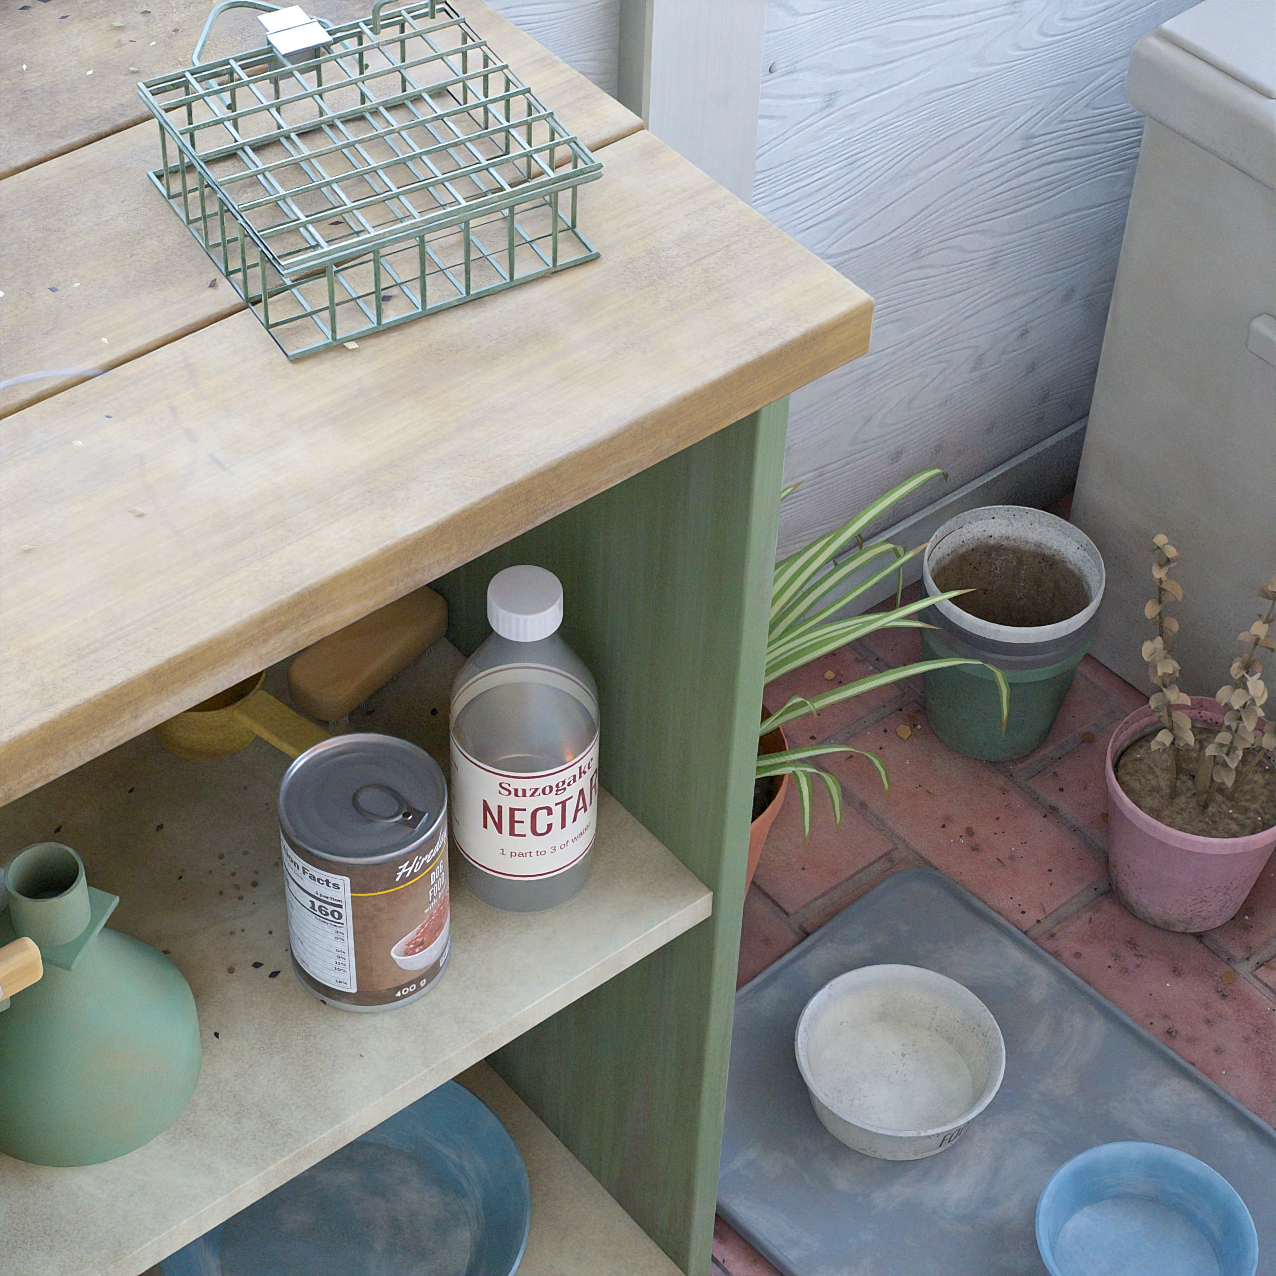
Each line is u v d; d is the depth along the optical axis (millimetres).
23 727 915
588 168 1064
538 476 1012
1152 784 1863
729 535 1195
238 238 1048
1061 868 1936
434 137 1150
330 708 1395
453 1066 1288
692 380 1049
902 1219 1726
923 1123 1770
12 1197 1221
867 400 1949
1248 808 1849
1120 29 1886
